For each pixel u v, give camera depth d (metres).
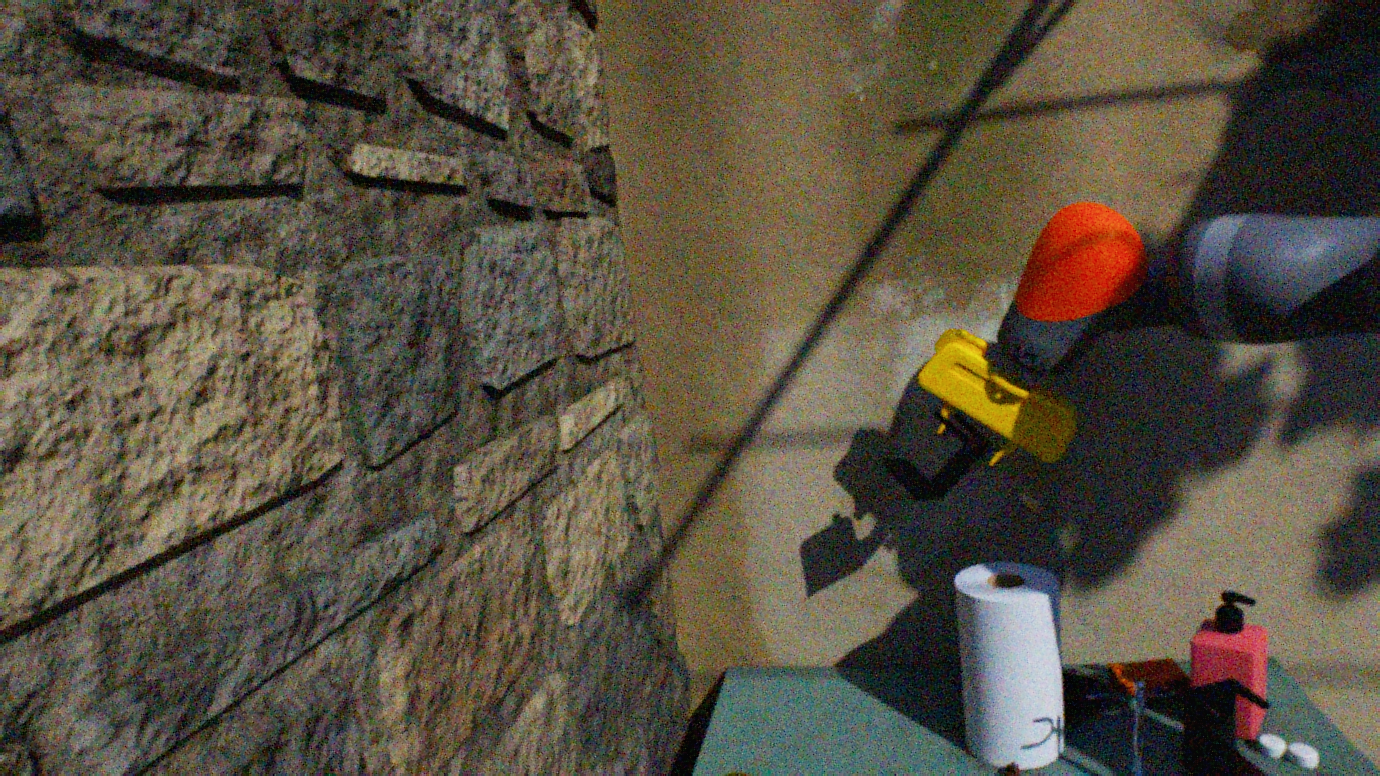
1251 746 1.046
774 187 1.292
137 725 0.434
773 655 1.438
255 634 0.525
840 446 1.344
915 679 1.329
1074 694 1.183
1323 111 1.102
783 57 1.254
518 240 0.951
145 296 0.466
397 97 0.755
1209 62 1.124
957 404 1.132
